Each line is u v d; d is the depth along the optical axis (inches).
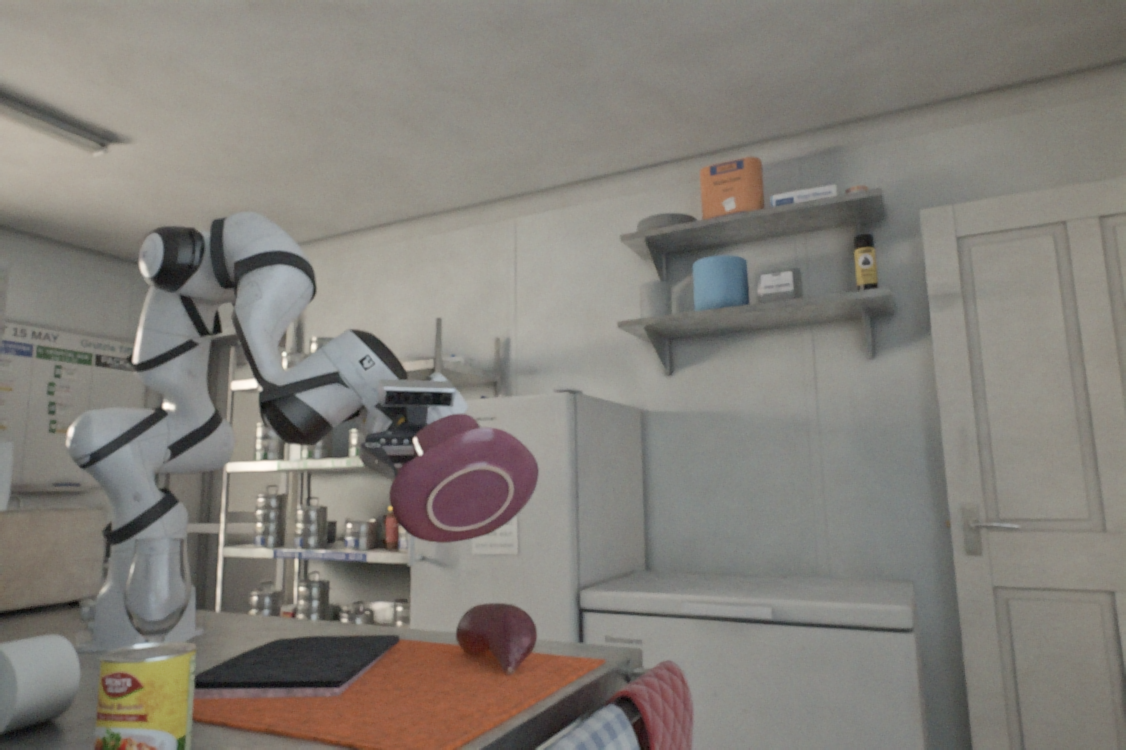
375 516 131.17
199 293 44.98
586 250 118.93
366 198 126.29
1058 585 80.91
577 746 27.64
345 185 120.76
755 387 103.73
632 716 32.81
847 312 95.04
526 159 112.38
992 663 82.68
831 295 89.37
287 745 27.50
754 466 102.35
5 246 136.37
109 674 24.48
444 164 113.60
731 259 97.96
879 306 92.09
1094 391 81.77
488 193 125.08
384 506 130.56
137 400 156.47
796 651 73.15
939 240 90.91
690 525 105.32
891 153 99.62
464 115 98.80
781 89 93.69
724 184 101.96
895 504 93.75
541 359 120.03
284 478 139.81
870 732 69.29
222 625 52.65
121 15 76.92
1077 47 85.70
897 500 93.70
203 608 160.70
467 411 93.67
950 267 89.95
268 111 96.85
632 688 33.86
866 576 94.16
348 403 37.12
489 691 33.80
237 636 48.52
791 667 73.17
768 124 102.77
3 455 47.56
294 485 141.07
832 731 70.76
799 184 104.65
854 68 89.23
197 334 47.73
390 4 75.94
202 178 117.09
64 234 141.08
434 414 37.00
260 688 33.78
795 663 73.05
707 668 76.83
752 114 99.91
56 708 30.35
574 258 119.74
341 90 92.09
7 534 58.53
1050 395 83.69
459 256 130.37
